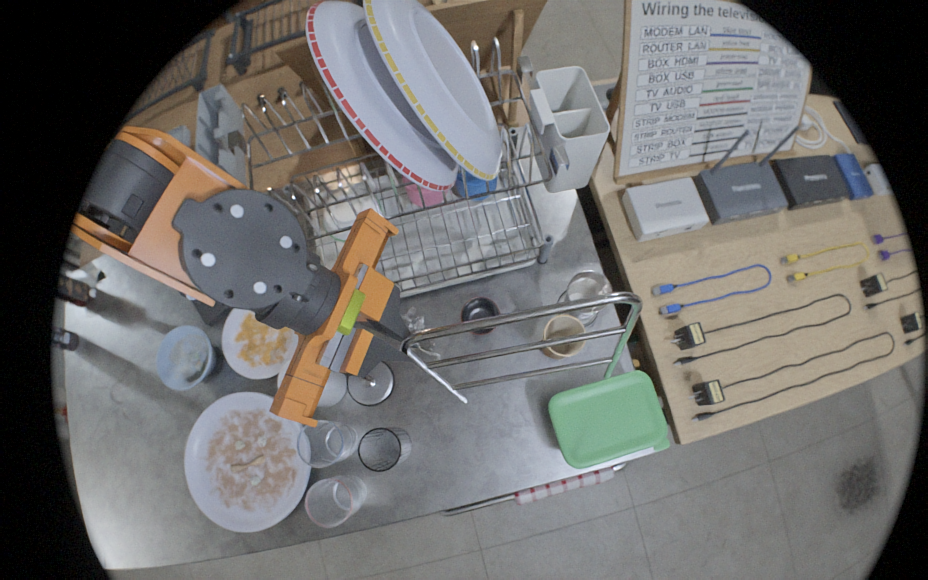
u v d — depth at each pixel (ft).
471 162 1.272
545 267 2.330
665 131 2.148
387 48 0.993
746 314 2.274
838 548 4.438
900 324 2.259
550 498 4.617
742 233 2.363
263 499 2.076
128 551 2.054
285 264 0.653
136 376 2.240
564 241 2.356
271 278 0.642
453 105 1.167
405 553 4.523
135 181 0.591
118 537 2.067
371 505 2.111
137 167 0.586
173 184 0.595
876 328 2.255
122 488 2.121
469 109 1.301
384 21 0.990
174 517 2.096
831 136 2.493
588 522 4.567
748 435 4.713
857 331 2.253
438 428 2.178
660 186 2.281
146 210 0.631
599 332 1.291
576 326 2.019
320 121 2.674
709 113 2.099
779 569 4.423
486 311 2.264
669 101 2.010
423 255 2.169
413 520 4.586
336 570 4.489
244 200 0.584
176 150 0.576
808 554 4.442
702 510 4.570
